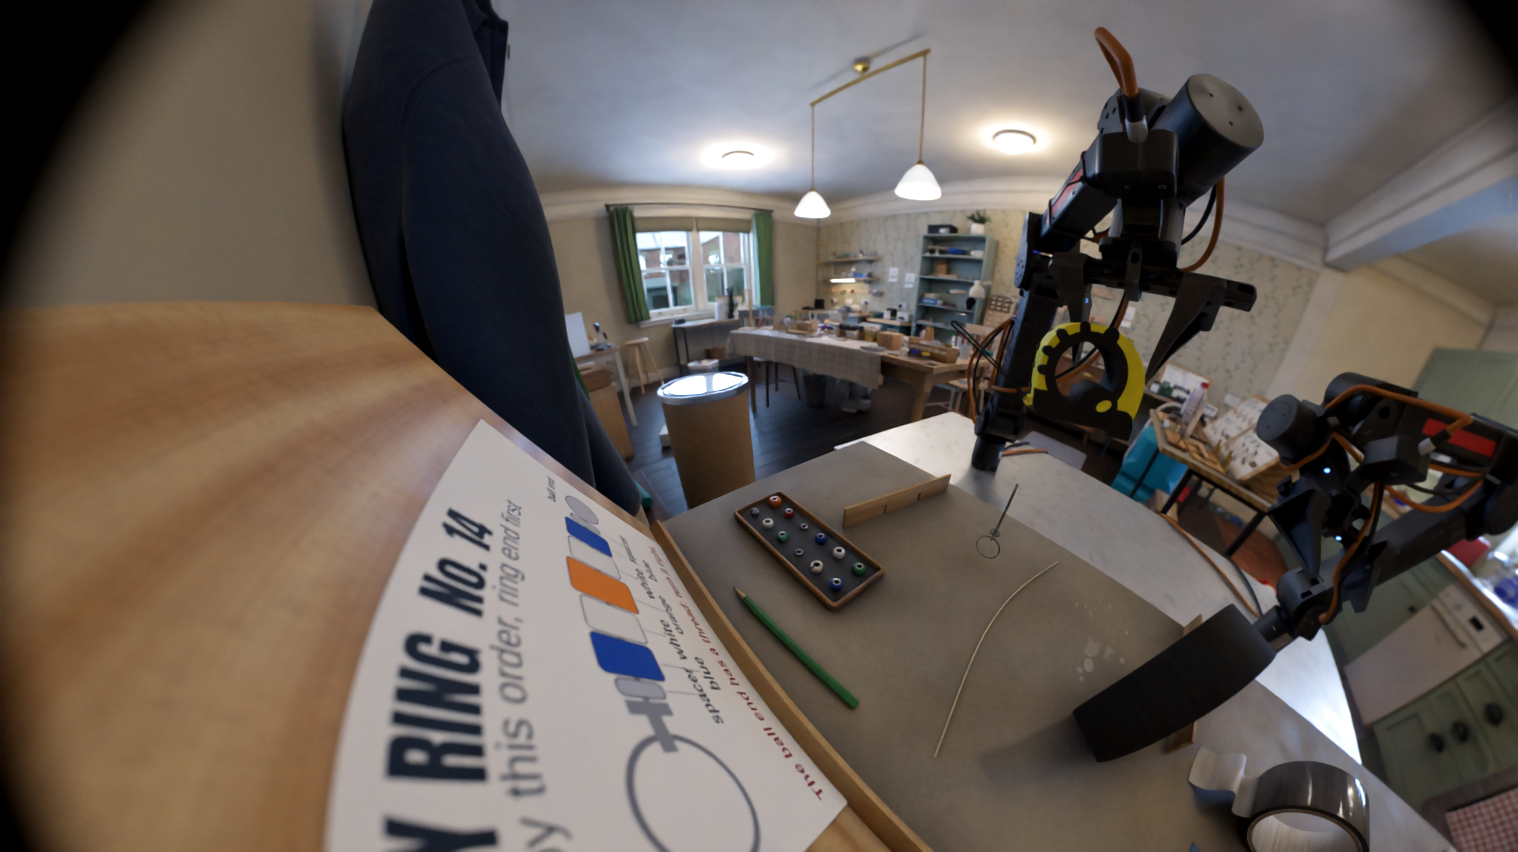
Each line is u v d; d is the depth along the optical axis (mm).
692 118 1326
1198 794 113
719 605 295
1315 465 115
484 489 119
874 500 379
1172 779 131
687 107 1184
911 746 194
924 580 319
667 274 3365
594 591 148
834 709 219
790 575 326
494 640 72
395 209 91
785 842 92
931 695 224
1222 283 80
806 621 283
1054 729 188
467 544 87
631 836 57
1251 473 508
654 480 1905
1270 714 130
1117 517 461
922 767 182
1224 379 1427
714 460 1380
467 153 108
